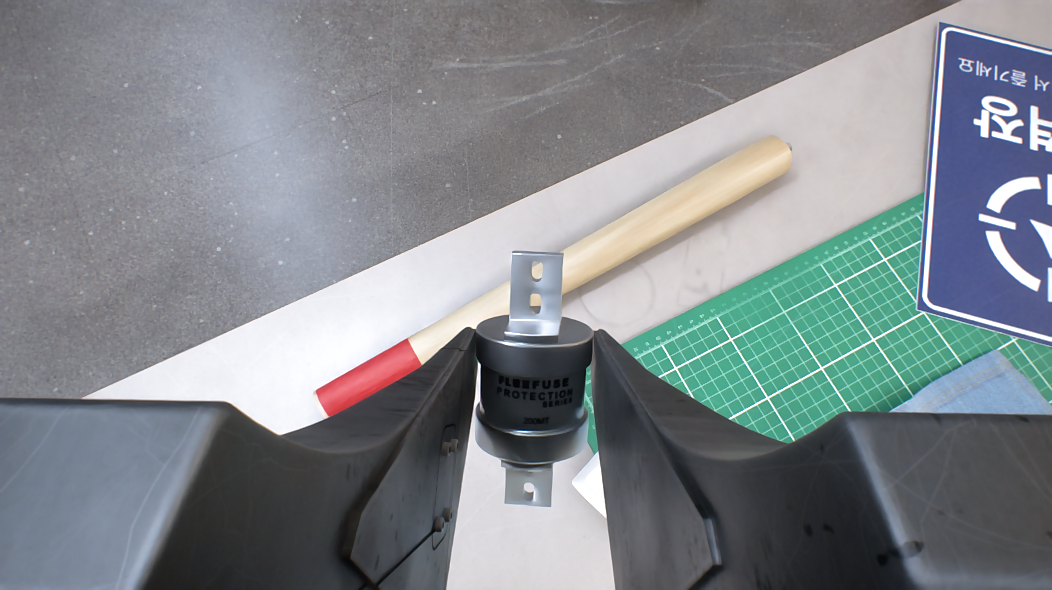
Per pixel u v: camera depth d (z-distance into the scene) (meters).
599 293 0.458
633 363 0.116
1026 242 0.479
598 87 1.384
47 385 1.123
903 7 1.495
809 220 0.484
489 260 0.463
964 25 0.555
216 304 1.185
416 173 1.294
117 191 1.254
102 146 1.286
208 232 1.233
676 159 0.498
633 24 1.446
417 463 0.086
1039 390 0.443
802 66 1.425
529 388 0.133
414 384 0.101
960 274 0.468
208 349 0.433
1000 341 0.454
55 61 1.350
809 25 1.465
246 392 0.424
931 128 0.511
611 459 0.120
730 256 0.472
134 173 1.269
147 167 1.275
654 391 0.099
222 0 1.422
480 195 1.283
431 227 1.255
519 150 1.322
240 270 1.209
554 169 1.310
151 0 1.414
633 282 0.462
